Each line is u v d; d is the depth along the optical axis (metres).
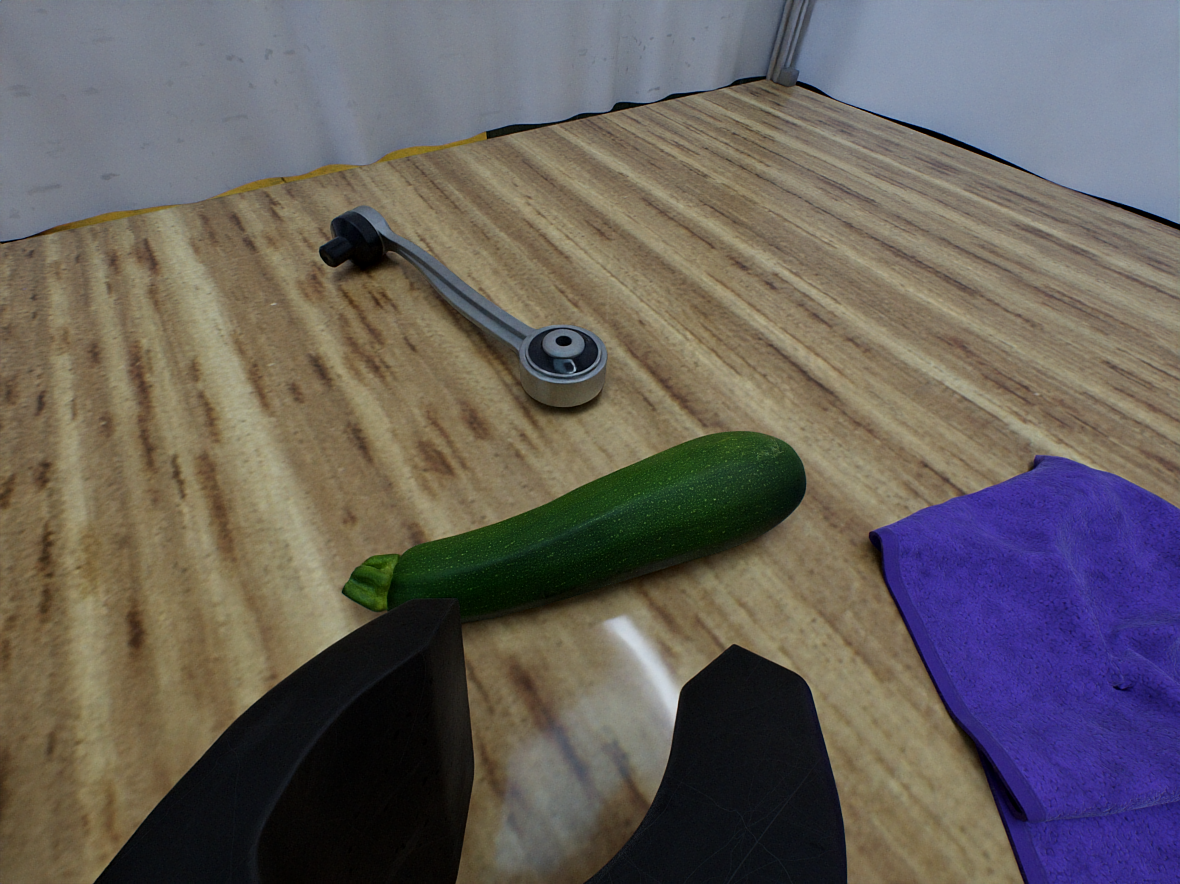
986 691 0.208
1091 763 0.183
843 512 0.264
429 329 0.347
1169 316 0.387
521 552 0.202
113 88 0.377
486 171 0.506
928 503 0.269
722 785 0.074
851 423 0.304
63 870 0.165
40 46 0.349
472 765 0.148
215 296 0.362
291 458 0.274
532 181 0.495
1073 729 0.195
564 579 0.204
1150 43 0.448
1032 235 0.460
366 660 0.102
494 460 0.277
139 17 0.366
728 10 0.625
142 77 0.381
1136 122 0.474
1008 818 0.181
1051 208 0.497
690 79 0.668
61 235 0.405
